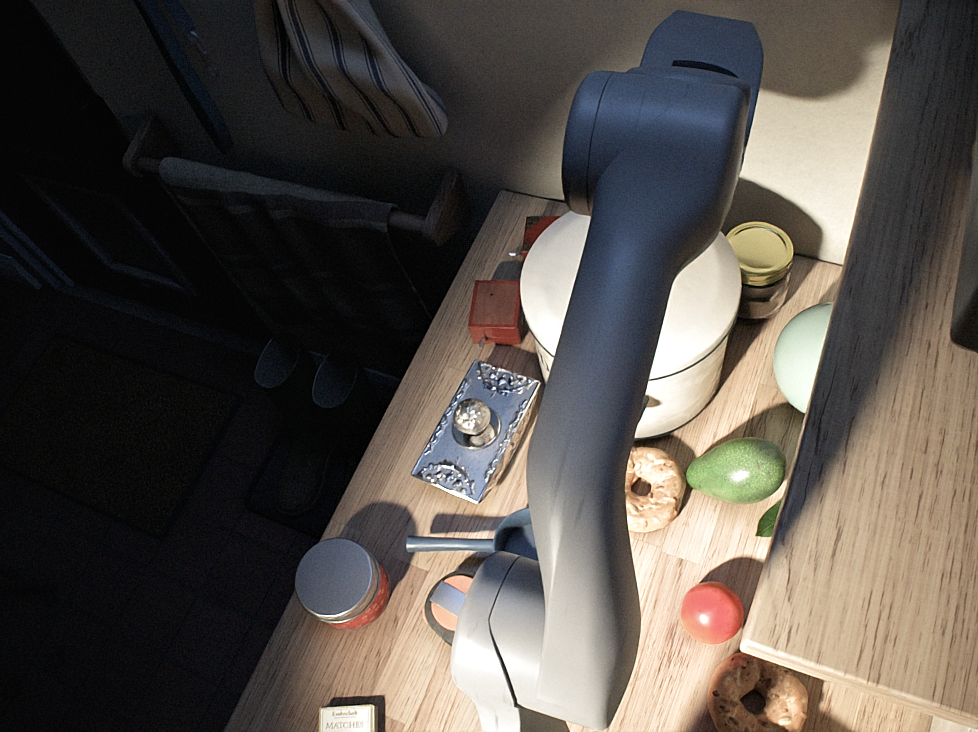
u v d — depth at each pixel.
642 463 0.793
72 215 1.937
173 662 1.721
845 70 0.676
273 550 1.815
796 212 0.856
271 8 0.806
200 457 1.955
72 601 1.831
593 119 0.323
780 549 0.395
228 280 1.814
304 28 0.806
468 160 1.013
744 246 0.815
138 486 1.944
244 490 1.900
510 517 0.778
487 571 0.350
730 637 0.697
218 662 1.703
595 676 0.314
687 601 0.708
